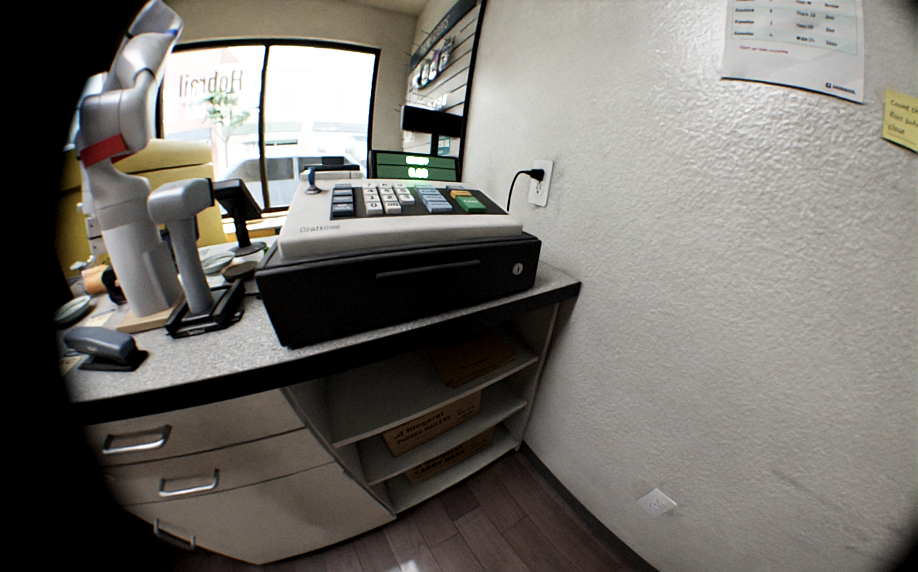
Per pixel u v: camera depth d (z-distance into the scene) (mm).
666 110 321
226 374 133
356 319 245
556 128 508
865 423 123
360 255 235
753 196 255
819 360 198
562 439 686
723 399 318
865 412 127
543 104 522
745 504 260
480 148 773
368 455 478
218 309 172
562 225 550
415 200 346
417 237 289
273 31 659
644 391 444
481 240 345
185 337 132
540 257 629
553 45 454
